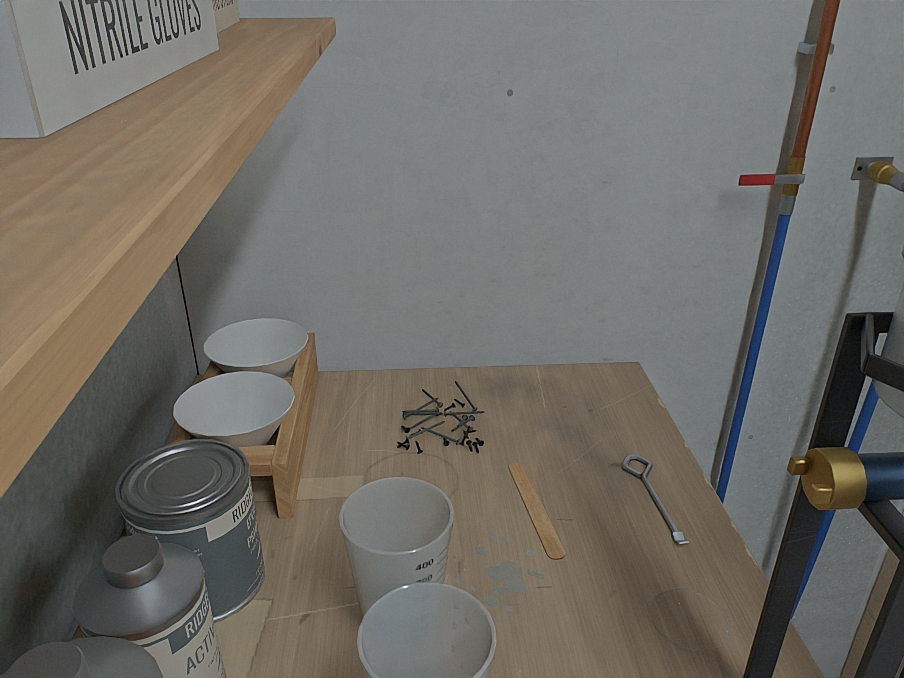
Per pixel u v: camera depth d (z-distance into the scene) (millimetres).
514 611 645
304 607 649
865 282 1046
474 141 920
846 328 409
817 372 1114
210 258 972
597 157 938
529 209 966
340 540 722
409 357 1060
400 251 983
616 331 1060
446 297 1019
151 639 487
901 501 1248
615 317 1049
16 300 128
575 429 889
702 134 932
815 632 1393
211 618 544
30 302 128
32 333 117
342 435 879
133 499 593
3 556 541
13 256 147
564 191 957
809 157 955
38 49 236
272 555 705
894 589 375
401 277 1001
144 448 833
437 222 967
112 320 145
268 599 657
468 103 898
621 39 873
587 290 1026
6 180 195
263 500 775
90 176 199
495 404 938
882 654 396
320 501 774
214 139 237
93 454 699
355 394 960
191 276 982
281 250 972
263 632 625
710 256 1013
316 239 968
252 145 285
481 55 872
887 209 995
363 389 971
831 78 909
